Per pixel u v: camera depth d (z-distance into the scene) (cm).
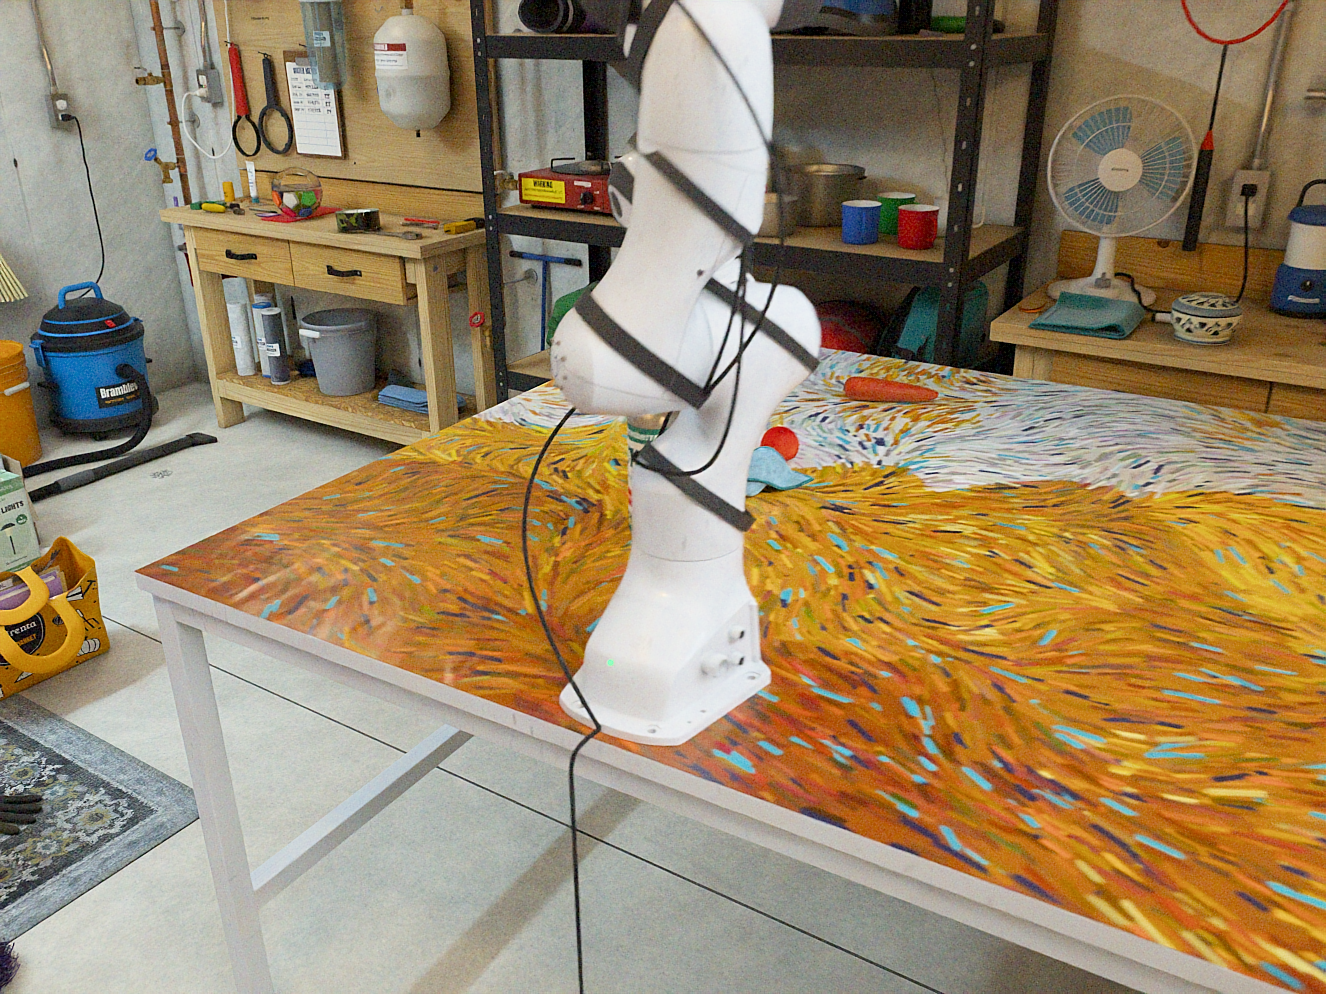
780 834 97.6
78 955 175.7
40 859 195.6
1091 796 96.0
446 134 328.4
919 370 207.5
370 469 165.1
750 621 111.5
